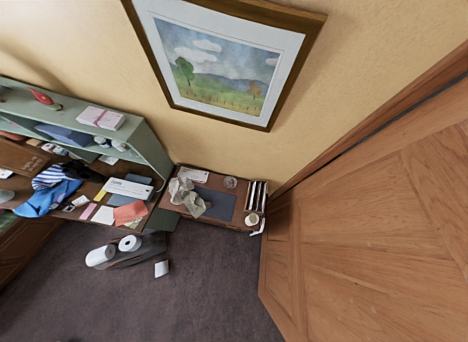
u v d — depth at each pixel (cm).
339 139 63.4
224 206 108.3
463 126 37.4
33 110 69.4
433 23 33.7
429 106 43.9
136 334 131.1
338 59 40.4
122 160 120.6
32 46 59.9
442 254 36.2
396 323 41.3
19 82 75.4
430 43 36.1
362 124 53.8
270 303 115.9
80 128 68.1
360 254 52.4
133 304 138.5
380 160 53.0
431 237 38.1
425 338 36.7
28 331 128.6
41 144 118.2
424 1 31.7
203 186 114.0
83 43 53.1
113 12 43.2
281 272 107.0
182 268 153.4
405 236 42.0
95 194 106.4
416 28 34.5
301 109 54.8
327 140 65.7
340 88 46.2
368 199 53.4
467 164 35.3
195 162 116.8
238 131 72.6
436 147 40.3
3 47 64.2
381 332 44.1
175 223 166.2
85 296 138.4
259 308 146.6
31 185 105.2
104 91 70.2
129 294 141.1
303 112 55.7
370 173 55.0
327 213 71.7
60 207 94.0
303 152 76.3
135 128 71.8
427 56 37.9
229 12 34.6
